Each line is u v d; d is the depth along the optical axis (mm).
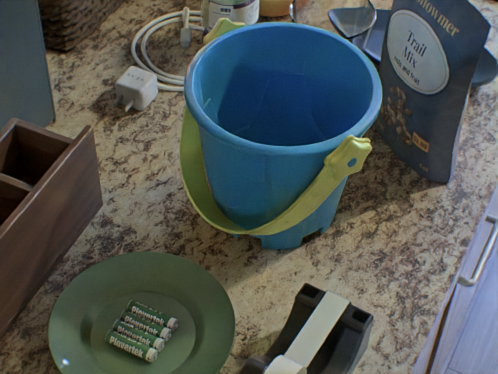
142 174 919
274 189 787
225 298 803
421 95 873
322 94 872
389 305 823
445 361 1865
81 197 842
